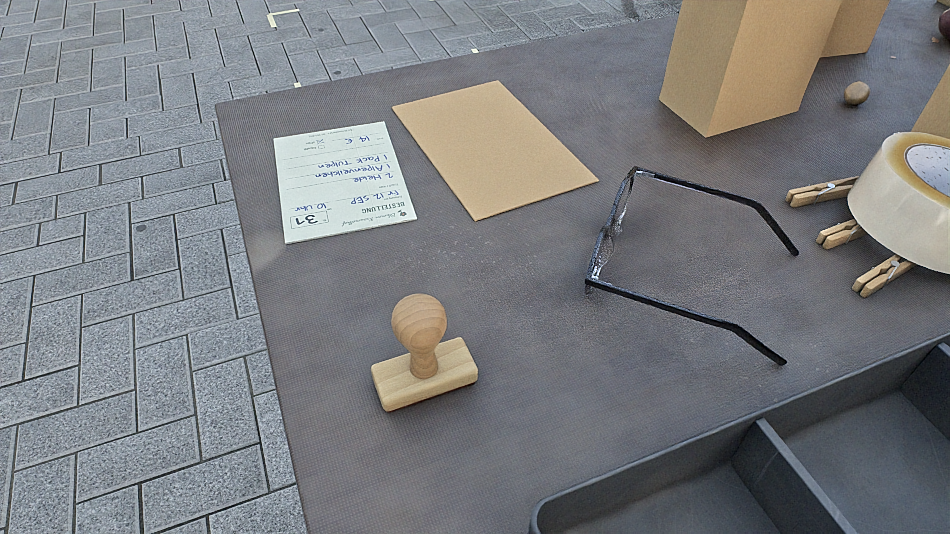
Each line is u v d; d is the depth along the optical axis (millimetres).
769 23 531
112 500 1129
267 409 1261
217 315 1430
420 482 356
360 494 351
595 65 691
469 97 639
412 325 343
